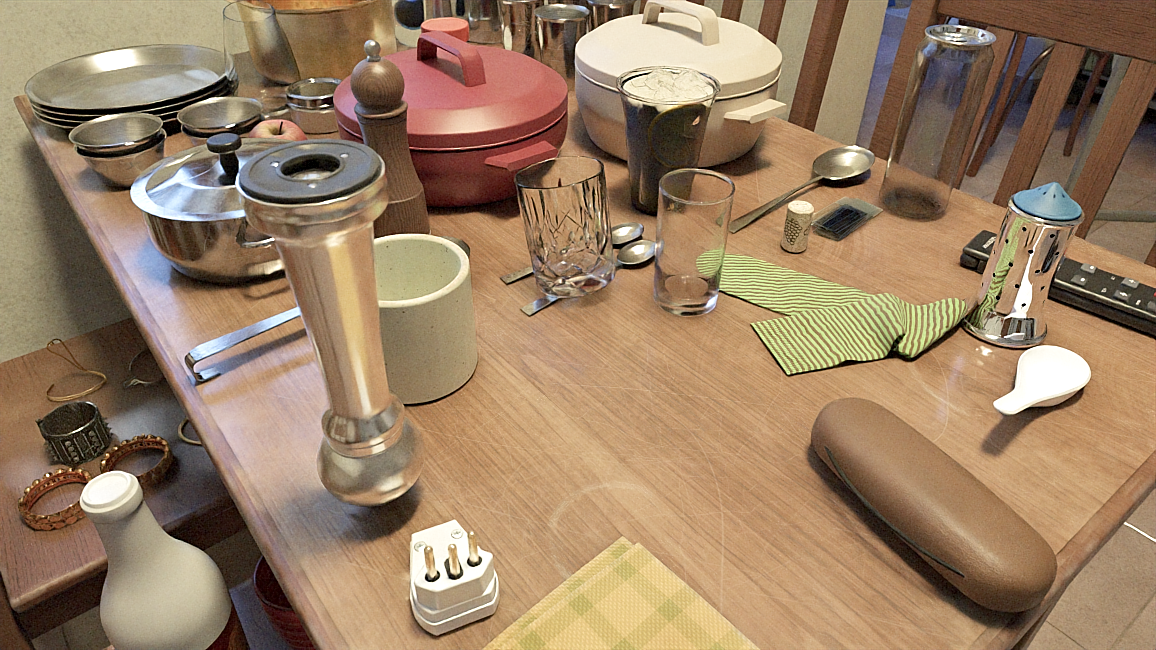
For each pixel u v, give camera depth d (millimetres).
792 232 714
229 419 542
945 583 442
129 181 812
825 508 484
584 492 492
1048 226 561
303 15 978
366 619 420
